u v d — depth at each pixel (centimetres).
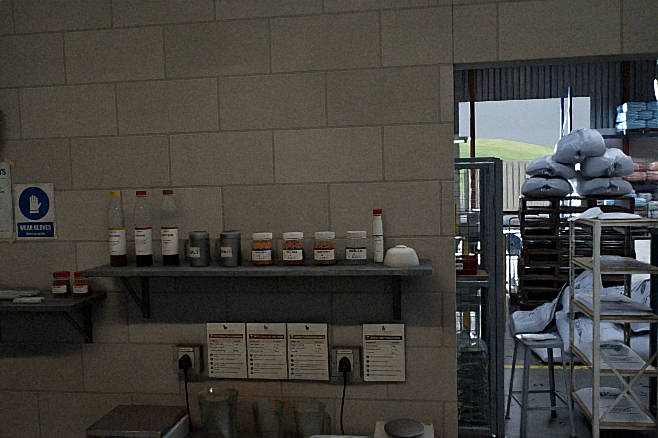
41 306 205.7
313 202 214.0
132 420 204.3
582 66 1823.2
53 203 227.7
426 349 212.2
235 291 220.6
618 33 195.6
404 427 197.1
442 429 213.5
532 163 692.9
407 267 190.9
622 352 406.8
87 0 220.2
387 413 215.9
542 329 624.0
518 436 408.2
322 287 215.8
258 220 217.3
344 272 189.9
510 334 671.8
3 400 237.4
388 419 216.0
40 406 235.3
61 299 210.8
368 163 210.2
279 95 212.8
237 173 217.1
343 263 204.2
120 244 210.6
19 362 235.2
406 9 204.5
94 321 229.4
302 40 210.2
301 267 197.5
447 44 203.4
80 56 222.2
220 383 224.1
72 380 232.5
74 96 223.7
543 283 717.5
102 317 228.8
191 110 217.8
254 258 202.7
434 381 212.6
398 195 209.6
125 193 223.7
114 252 210.2
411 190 208.8
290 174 214.4
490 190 393.5
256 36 212.4
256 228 217.6
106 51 220.7
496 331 400.1
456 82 1876.2
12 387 236.4
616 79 1809.8
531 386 504.3
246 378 222.5
